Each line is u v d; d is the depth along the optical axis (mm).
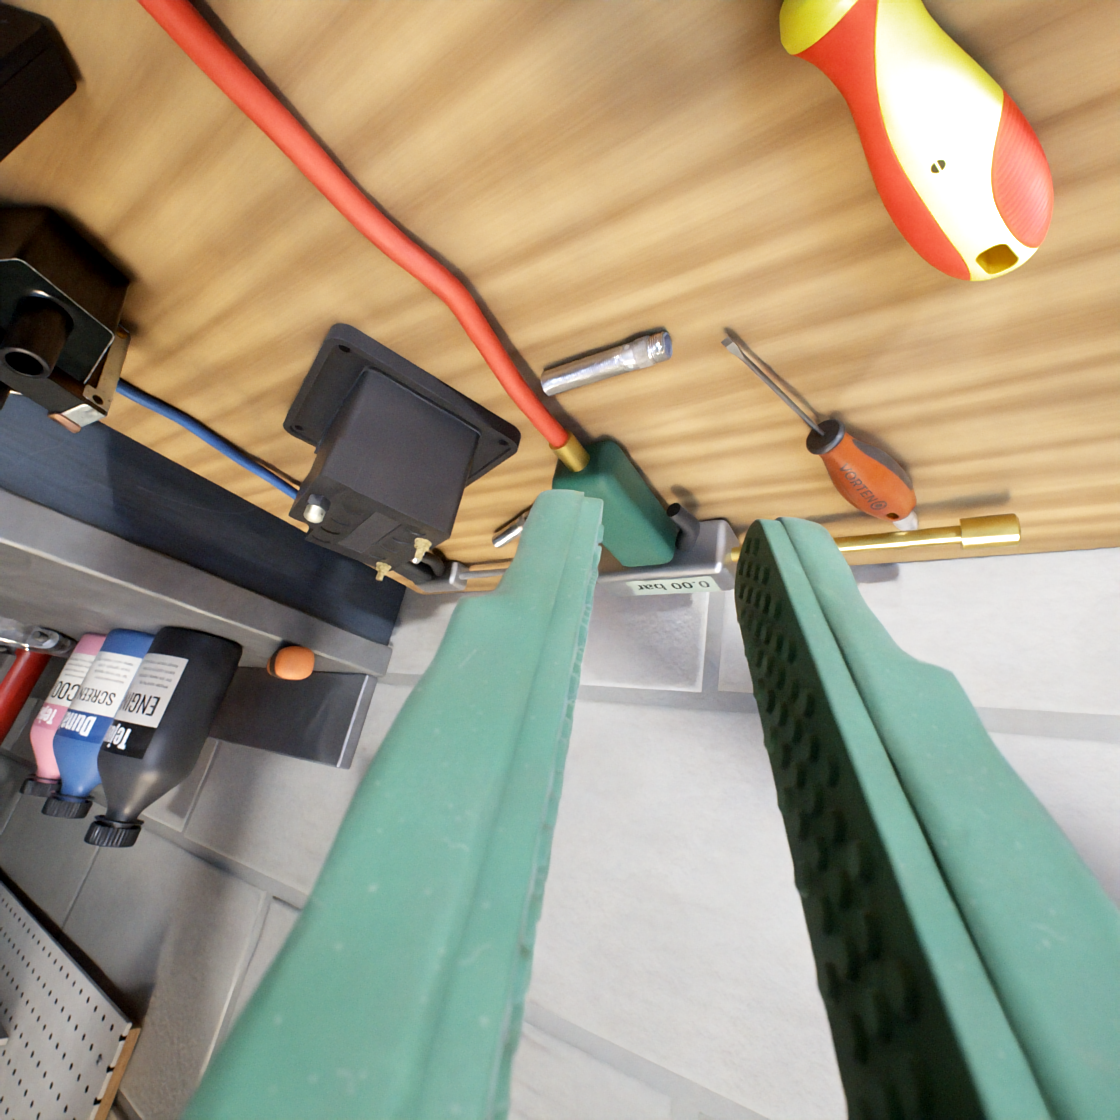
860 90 126
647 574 360
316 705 618
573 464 286
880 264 183
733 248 188
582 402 274
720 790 364
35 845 919
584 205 184
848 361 221
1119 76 131
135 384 335
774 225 178
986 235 143
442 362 266
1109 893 252
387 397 269
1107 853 258
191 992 558
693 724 393
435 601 614
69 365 245
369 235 197
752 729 369
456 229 200
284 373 298
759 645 75
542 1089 344
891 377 225
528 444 316
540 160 173
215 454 401
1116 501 267
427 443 277
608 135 163
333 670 619
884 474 252
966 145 129
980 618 325
